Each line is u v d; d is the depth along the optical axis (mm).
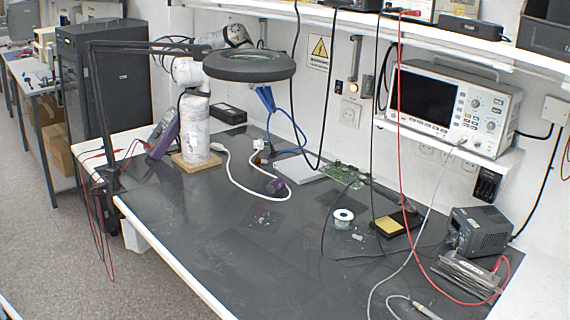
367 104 1250
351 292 796
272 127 1621
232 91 1762
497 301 768
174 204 1057
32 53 3427
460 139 840
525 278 833
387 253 909
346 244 946
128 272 2145
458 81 833
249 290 787
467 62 886
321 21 954
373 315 738
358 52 1217
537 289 795
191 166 1227
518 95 792
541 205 906
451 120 872
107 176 1067
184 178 1191
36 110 2312
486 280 770
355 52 1227
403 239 972
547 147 862
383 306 761
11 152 3403
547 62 577
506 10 899
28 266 2055
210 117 1689
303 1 1155
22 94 3864
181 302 1984
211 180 1191
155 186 1136
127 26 2034
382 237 977
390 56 1139
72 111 2416
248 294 776
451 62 1002
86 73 1921
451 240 924
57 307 1816
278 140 1498
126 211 1011
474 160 849
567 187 841
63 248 2257
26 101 3727
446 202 1128
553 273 844
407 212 1059
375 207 1105
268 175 1242
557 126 829
